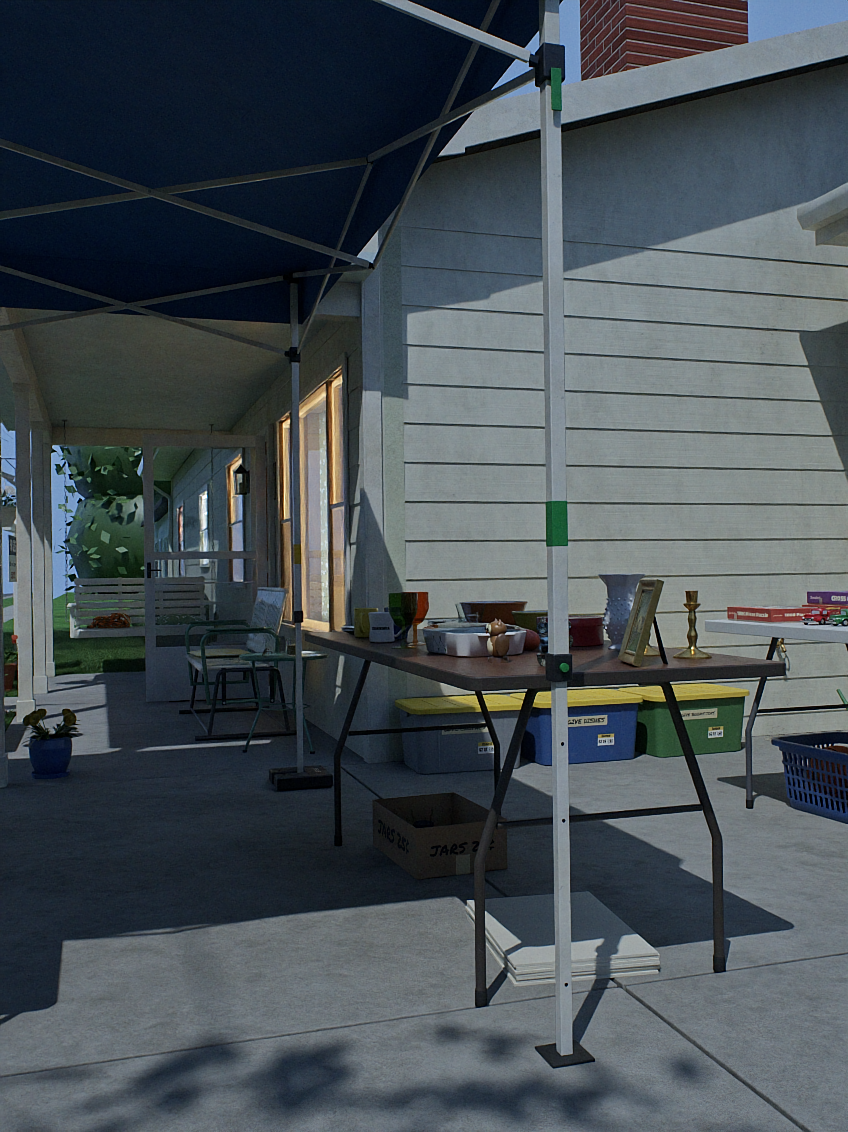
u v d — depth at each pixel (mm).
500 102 5242
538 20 2259
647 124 5847
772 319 6082
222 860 3555
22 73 3535
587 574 5717
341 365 5783
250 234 4496
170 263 4692
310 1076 2016
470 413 5524
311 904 3067
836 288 6216
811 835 3774
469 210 5529
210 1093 1956
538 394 5645
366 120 3297
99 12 3067
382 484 5376
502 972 2526
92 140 3874
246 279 4805
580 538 5706
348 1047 2138
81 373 7642
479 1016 2277
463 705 5091
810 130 6168
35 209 3152
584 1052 2086
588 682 2220
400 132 3281
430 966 2571
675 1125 1820
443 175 5488
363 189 3739
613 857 3522
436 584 5465
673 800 4377
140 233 4457
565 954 2077
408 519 5420
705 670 2305
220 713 7350
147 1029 2236
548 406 2084
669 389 5877
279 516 7880
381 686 5352
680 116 5910
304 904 3068
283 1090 1963
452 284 5502
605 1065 2044
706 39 6159
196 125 3632
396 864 3475
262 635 6804
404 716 5208
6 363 6410
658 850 3602
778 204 6098
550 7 2080
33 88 3600
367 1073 2025
